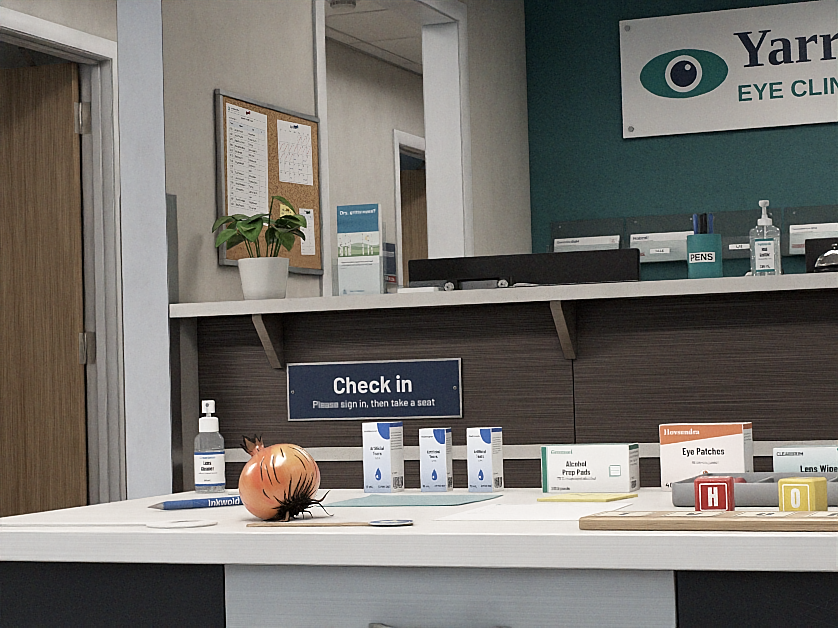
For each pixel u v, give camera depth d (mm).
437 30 5841
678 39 6245
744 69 6156
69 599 1609
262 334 3959
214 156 4224
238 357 4066
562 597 1436
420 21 5790
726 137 6195
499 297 3704
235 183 4291
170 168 4027
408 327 3913
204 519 1615
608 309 3746
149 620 1578
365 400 3941
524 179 6402
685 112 6229
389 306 3795
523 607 1448
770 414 3614
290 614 1525
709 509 1535
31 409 6323
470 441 1942
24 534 1587
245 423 4055
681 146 6254
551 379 3789
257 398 4045
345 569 1507
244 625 1541
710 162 6214
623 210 6325
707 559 1359
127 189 4041
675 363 3690
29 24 5831
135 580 1585
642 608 1411
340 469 3964
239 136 4321
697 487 1538
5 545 1594
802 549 1333
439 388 3877
